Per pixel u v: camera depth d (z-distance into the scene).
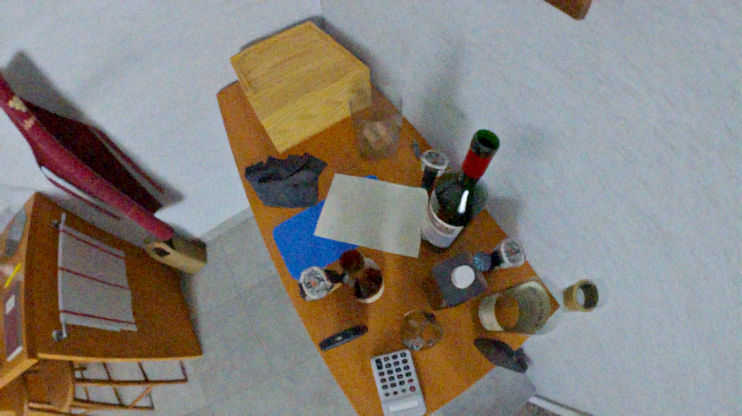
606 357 0.353
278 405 0.955
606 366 0.359
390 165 0.595
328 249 0.506
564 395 0.558
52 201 0.535
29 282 0.333
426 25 0.403
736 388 0.097
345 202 0.551
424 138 0.635
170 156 0.822
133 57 0.500
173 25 0.518
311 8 0.733
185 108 0.734
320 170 0.591
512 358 0.297
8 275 0.308
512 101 0.338
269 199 0.542
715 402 0.125
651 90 0.163
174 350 0.867
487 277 0.475
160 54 0.552
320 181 0.579
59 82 0.370
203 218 1.182
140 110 0.624
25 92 0.294
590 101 0.232
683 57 0.120
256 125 0.666
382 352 0.418
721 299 0.136
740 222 0.111
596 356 0.381
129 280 0.828
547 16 0.221
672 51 0.127
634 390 0.293
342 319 0.446
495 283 0.469
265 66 0.616
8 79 0.230
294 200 0.553
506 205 0.473
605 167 0.251
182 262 1.107
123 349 0.598
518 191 0.423
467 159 0.278
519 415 0.901
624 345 0.303
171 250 1.002
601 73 0.203
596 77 0.211
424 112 0.571
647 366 0.258
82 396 0.770
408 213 0.540
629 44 0.161
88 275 0.563
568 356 0.476
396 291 0.469
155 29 0.491
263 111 0.536
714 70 0.099
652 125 0.177
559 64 0.243
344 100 0.613
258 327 1.131
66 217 0.590
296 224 0.531
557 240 0.384
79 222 0.655
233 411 0.919
